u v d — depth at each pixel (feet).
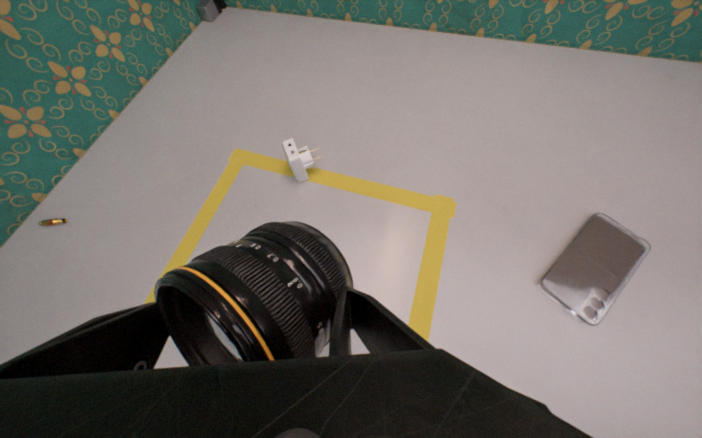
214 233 1.376
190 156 1.613
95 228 1.444
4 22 1.248
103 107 1.725
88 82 1.615
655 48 1.628
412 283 1.192
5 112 1.326
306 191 1.442
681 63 1.631
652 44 1.616
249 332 0.204
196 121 1.738
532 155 1.431
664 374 0.982
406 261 1.236
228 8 2.302
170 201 1.482
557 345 1.048
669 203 1.259
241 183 1.498
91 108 1.665
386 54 1.880
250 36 2.099
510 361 1.037
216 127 1.700
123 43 1.738
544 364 1.024
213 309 0.202
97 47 1.612
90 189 1.562
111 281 1.306
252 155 1.578
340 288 0.286
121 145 1.697
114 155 1.664
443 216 1.318
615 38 1.647
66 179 1.610
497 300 1.135
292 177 1.489
